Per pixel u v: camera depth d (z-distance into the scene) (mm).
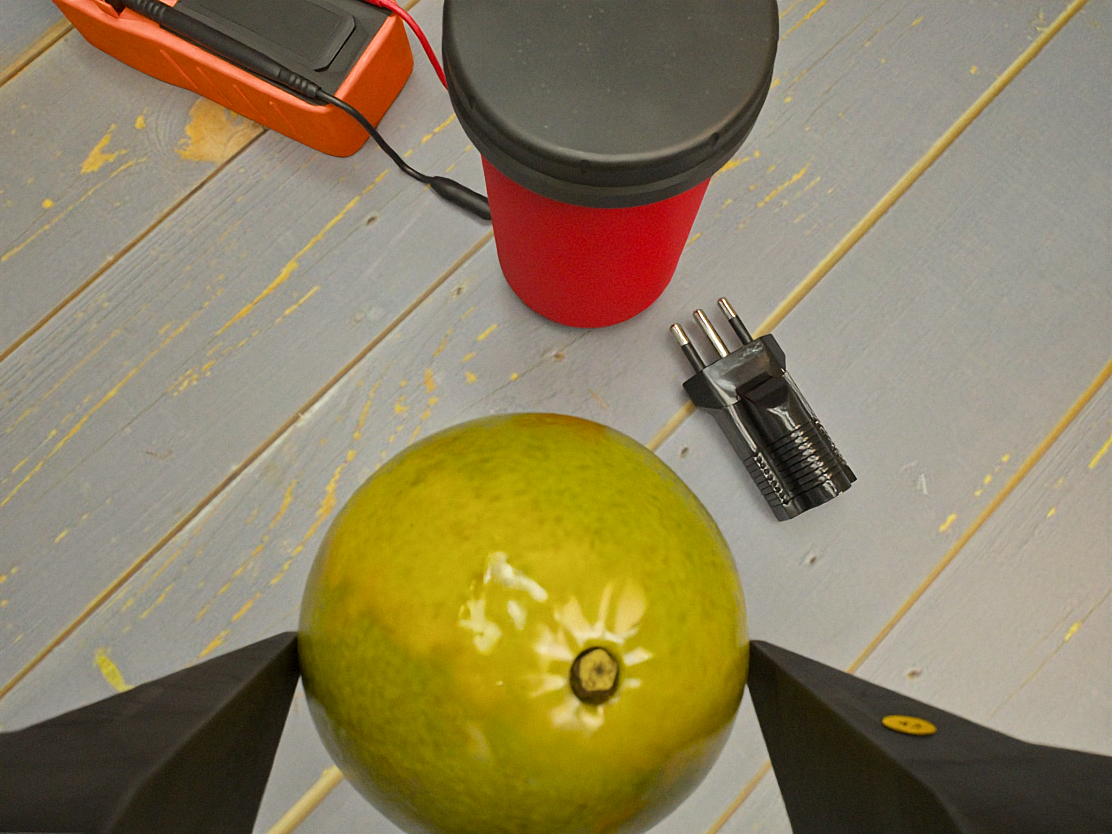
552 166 159
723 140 160
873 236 287
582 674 92
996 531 265
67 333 281
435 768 93
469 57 159
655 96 157
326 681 102
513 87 158
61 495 269
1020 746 81
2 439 273
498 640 91
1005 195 291
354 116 265
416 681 93
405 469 111
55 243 288
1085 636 258
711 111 157
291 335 281
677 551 101
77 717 80
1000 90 300
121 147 296
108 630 260
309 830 247
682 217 202
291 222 289
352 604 100
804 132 296
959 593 261
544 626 92
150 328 281
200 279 285
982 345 279
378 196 291
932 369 277
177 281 285
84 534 266
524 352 279
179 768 74
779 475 254
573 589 94
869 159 294
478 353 279
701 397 264
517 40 160
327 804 249
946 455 271
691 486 269
